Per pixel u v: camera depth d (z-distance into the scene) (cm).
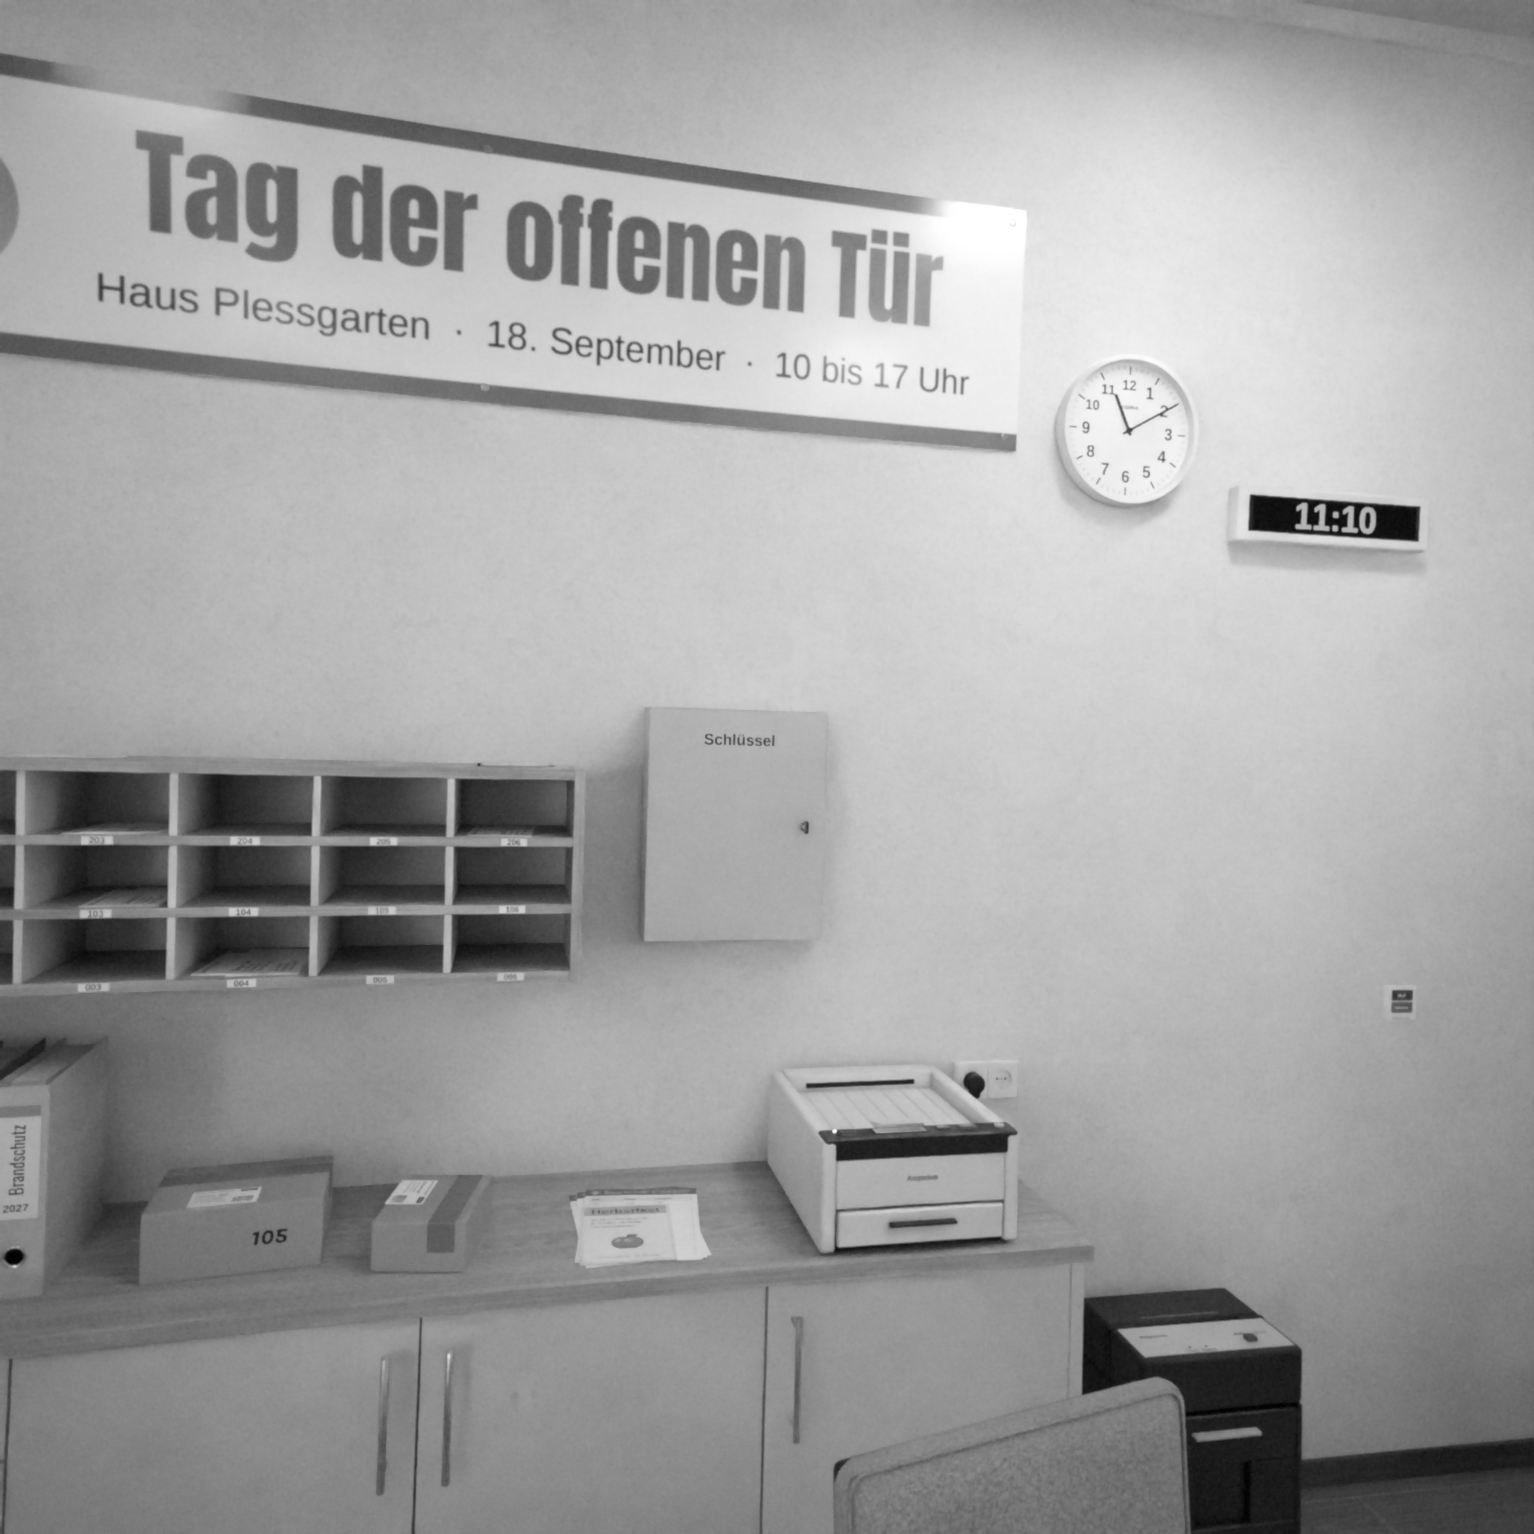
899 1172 194.0
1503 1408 276.1
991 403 239.8
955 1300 196.2
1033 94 240.3
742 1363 188.2
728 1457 188.2
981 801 242.8
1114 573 247.9
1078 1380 201.7
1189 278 249.5
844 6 230.9
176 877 183.3
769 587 231.2
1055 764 246.3
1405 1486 266.6
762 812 223.6
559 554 221.8
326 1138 215.7
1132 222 246.1
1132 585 248.9
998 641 242.5
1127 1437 121.9
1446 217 262.8
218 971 188.7
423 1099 219.3
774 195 228.3
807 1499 191.4
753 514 230.0
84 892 197.3
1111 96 244.1
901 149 234.4
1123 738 249.6
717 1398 187.5
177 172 204.8
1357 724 262.3
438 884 217.7
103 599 204.7
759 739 223.0
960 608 240.4
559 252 219.5
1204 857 254.9
